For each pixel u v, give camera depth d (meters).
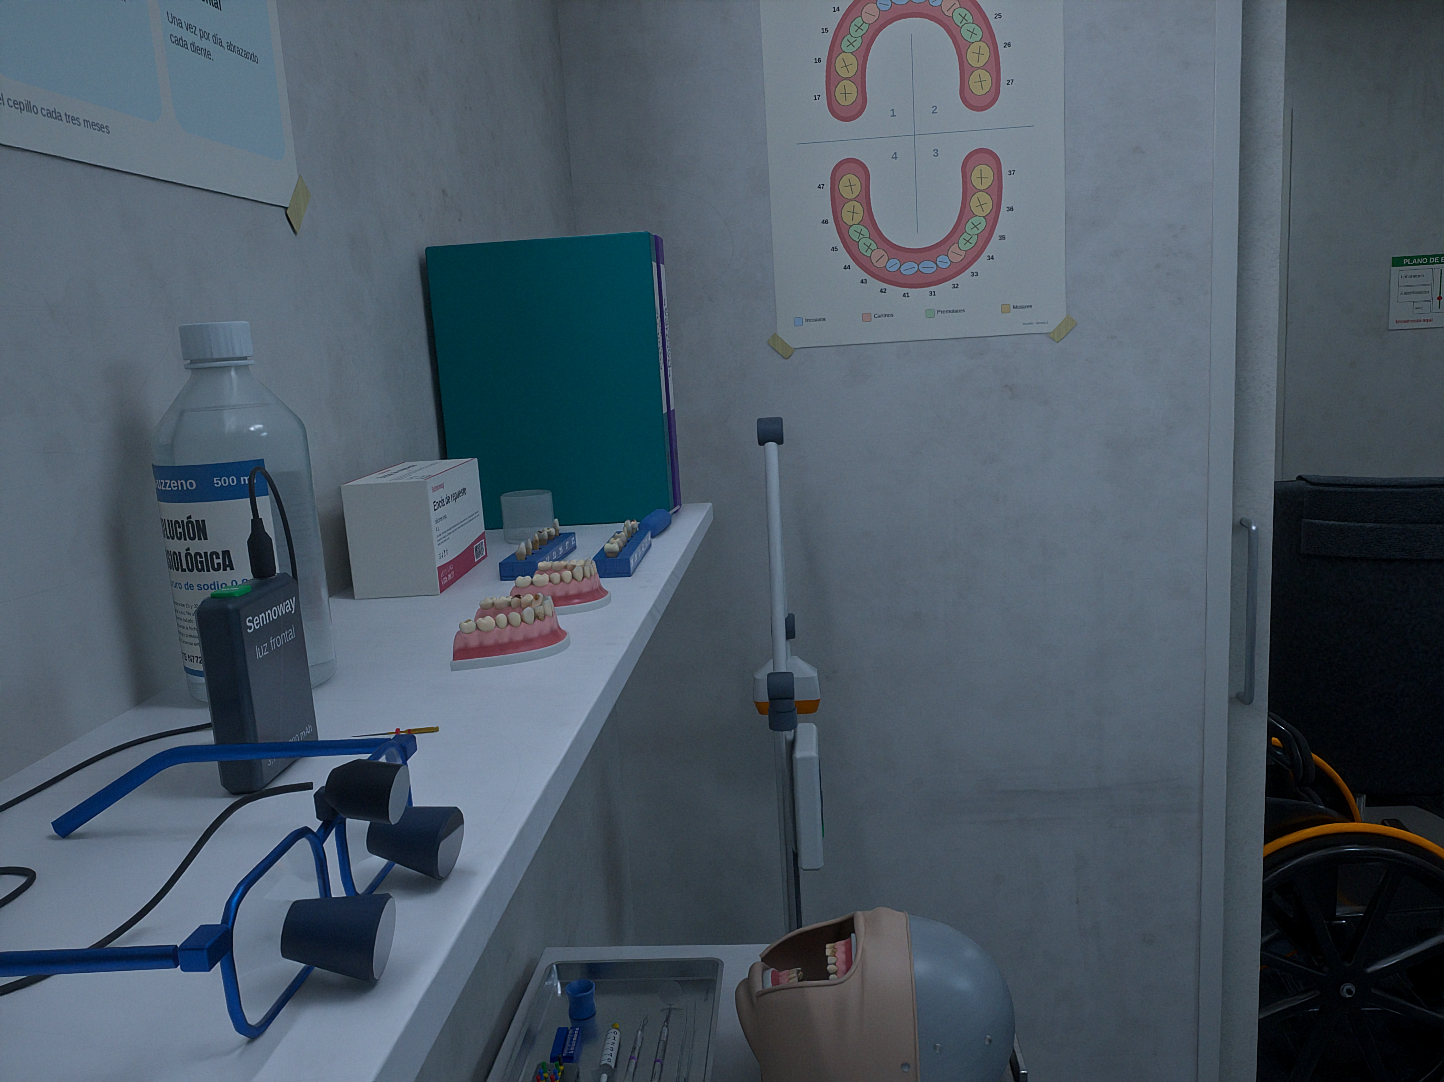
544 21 1.517
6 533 0.476
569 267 0.978
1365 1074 2.228
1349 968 2.004
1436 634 2.635
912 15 1.566
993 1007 0.920
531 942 1.246
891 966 0.914
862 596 1.730
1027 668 1.731
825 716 1.771
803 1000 0.917
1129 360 1.633
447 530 0.793
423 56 1.027
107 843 0.399
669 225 1.647
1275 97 1.603
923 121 1.591
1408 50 3.151
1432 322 3.280
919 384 1.663
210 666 0.423
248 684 0.427
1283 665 2.870
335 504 0.799
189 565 0.533
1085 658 1.721
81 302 0.532
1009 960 1.825
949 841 1.795
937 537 1.704
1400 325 3.289
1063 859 1.786
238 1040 0.278
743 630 1.755
